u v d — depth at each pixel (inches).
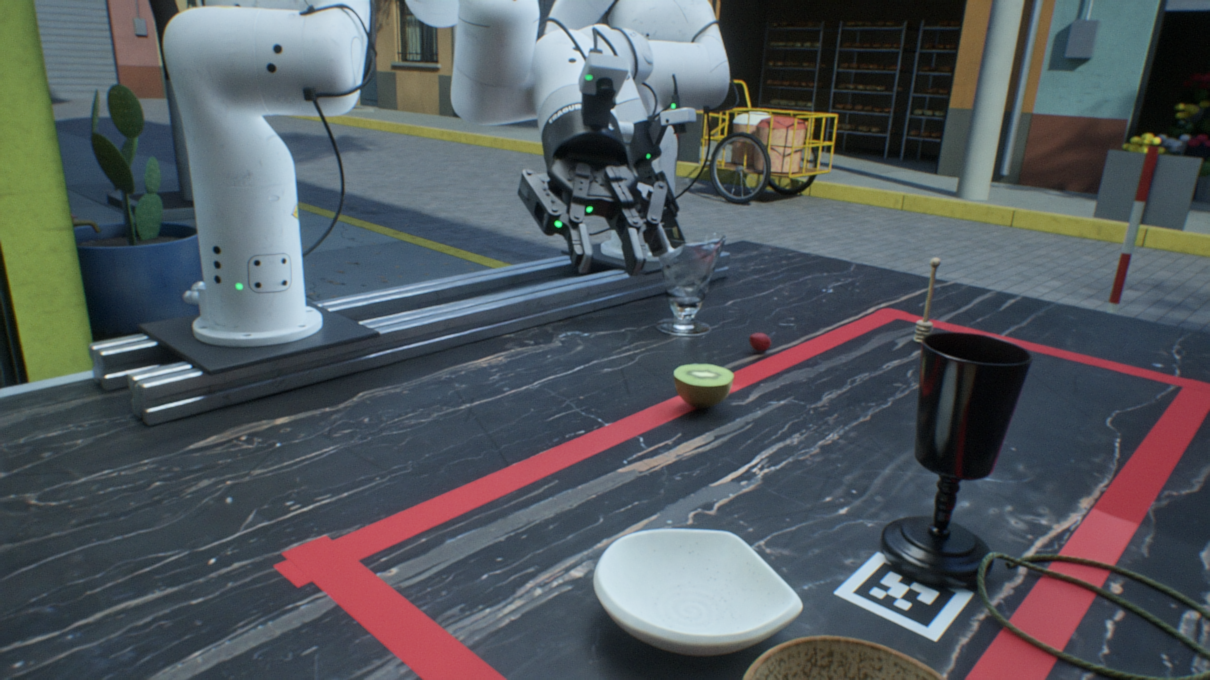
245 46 28.96
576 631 19.44
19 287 103.09
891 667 15.80
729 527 24.16
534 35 30.24
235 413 30.35
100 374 31.83
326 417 30.34
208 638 18.69
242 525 23.20
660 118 39.80
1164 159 90.60
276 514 23.83
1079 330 45.18
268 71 29.29
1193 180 88.79
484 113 31.71
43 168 101.68
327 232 35.33
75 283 107.40
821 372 37.11
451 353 37.52
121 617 19.26
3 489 24.54
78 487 24.83
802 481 27.08
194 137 30.02
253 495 24.80
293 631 19.04
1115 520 25.46
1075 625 20.41
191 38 28.77
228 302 31.86
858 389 35.27
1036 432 31.68
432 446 28.42
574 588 21.04
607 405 32.49
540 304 41.66
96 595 19.99
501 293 45.38
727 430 30.69
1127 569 22.90
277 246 31.88
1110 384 37.15
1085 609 21.06
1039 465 28.94
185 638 18.66
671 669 18.34
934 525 22.53
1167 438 31.62
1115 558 23.40
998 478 27.86
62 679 17.30
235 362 30.25
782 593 19.23
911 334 43.20
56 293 106.15
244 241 31.13
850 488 26.75
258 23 29.23
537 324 41.86
